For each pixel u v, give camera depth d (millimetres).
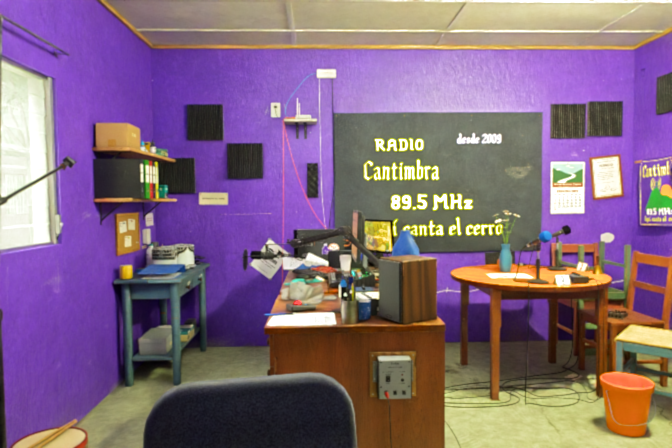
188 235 4423
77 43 3018
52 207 2773
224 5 3461
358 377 2163
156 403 871
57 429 2359
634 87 4506
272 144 4412
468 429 2834
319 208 4456
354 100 4420
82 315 3042
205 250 4436
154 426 853
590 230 4560
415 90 4436
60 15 2823
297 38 4181
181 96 4362
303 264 3806
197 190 4407
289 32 3996
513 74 4463
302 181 4438
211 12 3587
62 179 2824
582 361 3781
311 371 2154
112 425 2928
